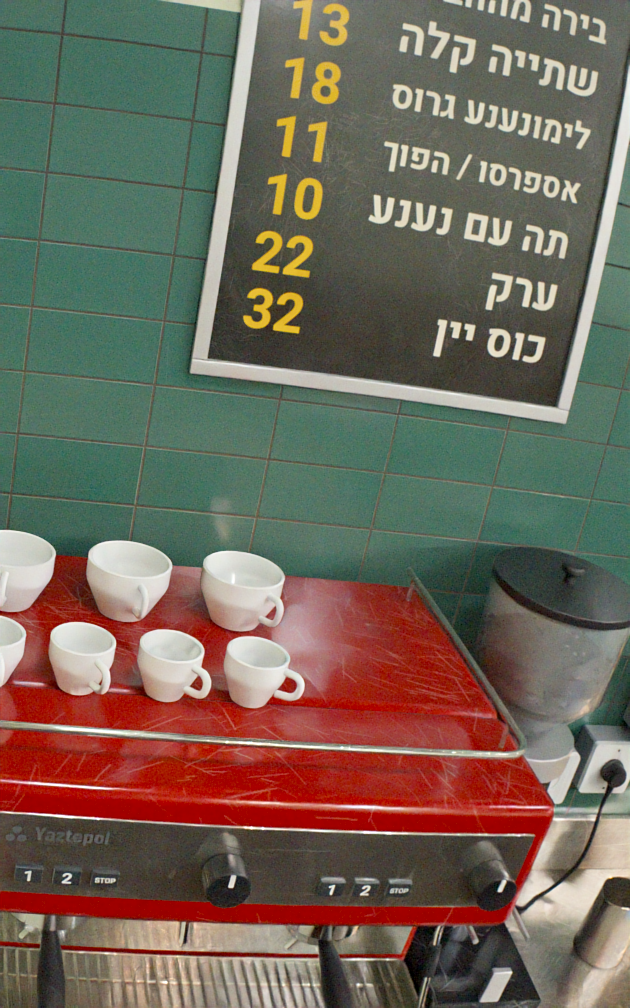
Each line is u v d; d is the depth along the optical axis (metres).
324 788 0.974
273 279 1.234
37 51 1.131
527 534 1.378
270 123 1.157
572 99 1.131
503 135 1.154
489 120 1.147
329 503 1.359
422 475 1.343
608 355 1.270
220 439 1.324
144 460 1.335
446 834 0.974
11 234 1.219
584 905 1.537
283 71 1.132
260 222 1.206
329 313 1.251
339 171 1.179
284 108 1.150
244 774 0.984
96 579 1.190
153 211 1.207
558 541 1.382
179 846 0.973
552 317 1.247
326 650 1.201
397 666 1.184
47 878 0.988
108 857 0.978
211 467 1.339
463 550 1.388
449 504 1.360
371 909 1.015
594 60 1.109
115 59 1.134
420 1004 1.122
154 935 1.233
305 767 1.001
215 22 1.114
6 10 1.111
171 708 1.070
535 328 1.253
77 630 1.094
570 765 1.476
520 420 1.310
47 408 1.307
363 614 1.287
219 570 1.257
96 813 0.958
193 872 0.987
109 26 1.118
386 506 1.361
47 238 1.221
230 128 1.154
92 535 1.378
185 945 1.241
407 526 1.373
